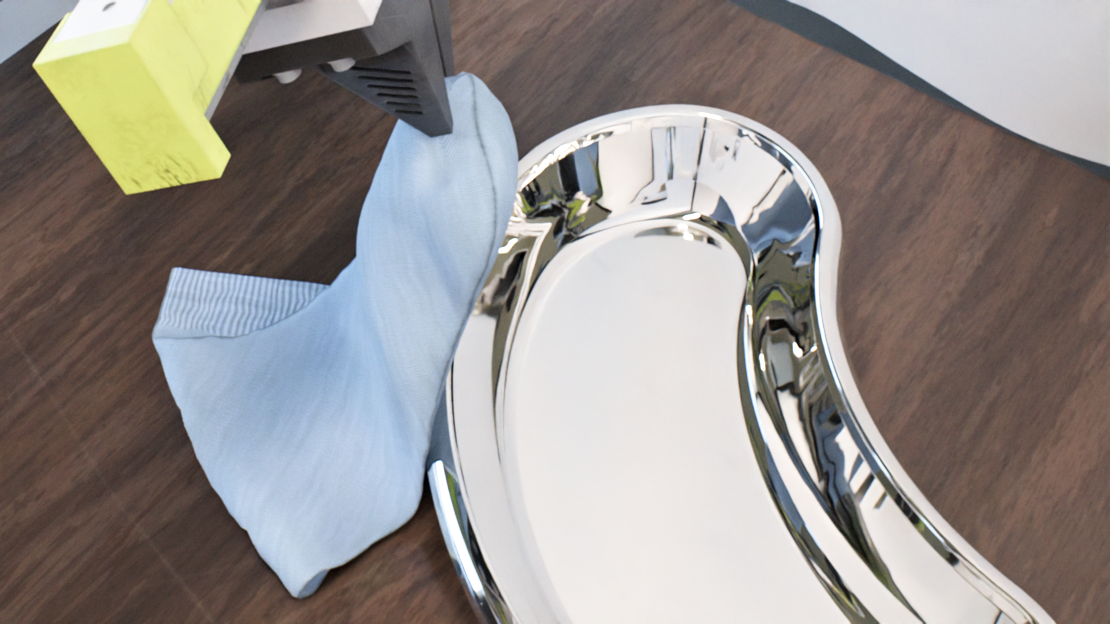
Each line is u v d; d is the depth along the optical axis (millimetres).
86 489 439
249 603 411
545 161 482
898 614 392
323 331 461
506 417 447
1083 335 462
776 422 436
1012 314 468
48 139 542
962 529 418
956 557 378
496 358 457
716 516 423
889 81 544
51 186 525
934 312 470
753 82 546
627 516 424
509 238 474
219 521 430
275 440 441
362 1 302
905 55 545
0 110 553
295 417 447
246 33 290
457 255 367
